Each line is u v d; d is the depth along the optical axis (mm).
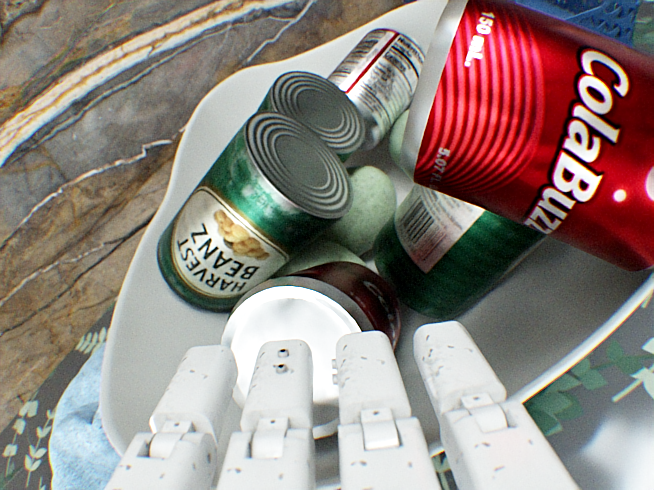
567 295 177
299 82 261
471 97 94
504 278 241
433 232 192
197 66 409
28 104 312
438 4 313
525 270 227
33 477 308
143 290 234
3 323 352
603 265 159
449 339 90
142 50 365
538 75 87
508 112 91
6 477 323
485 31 91
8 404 374
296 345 97
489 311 233
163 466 60
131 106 379
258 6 427
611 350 187
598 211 92
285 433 70
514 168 98
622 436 158
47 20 296
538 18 92
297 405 76
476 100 93
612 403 170
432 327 97
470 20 92
